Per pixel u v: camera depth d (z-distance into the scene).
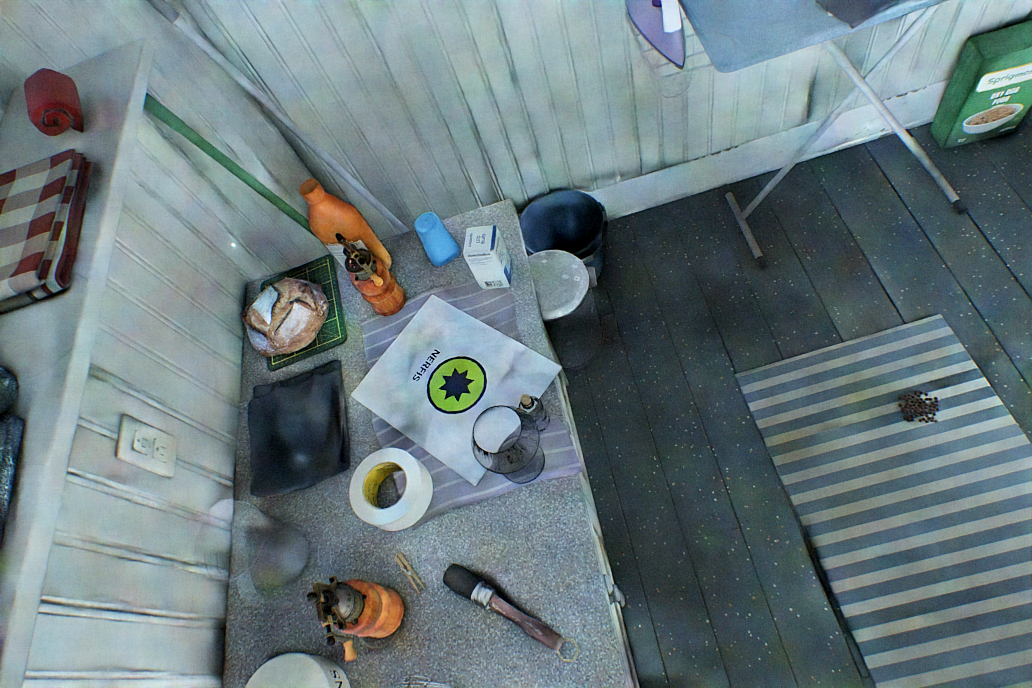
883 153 2.152
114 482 0.877
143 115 1.180
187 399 1.077
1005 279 1.842
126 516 0.881
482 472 1.014
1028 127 2.053
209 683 0.946
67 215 0.680
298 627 0.977
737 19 1.396
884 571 1.573
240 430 1.187
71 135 0.789
